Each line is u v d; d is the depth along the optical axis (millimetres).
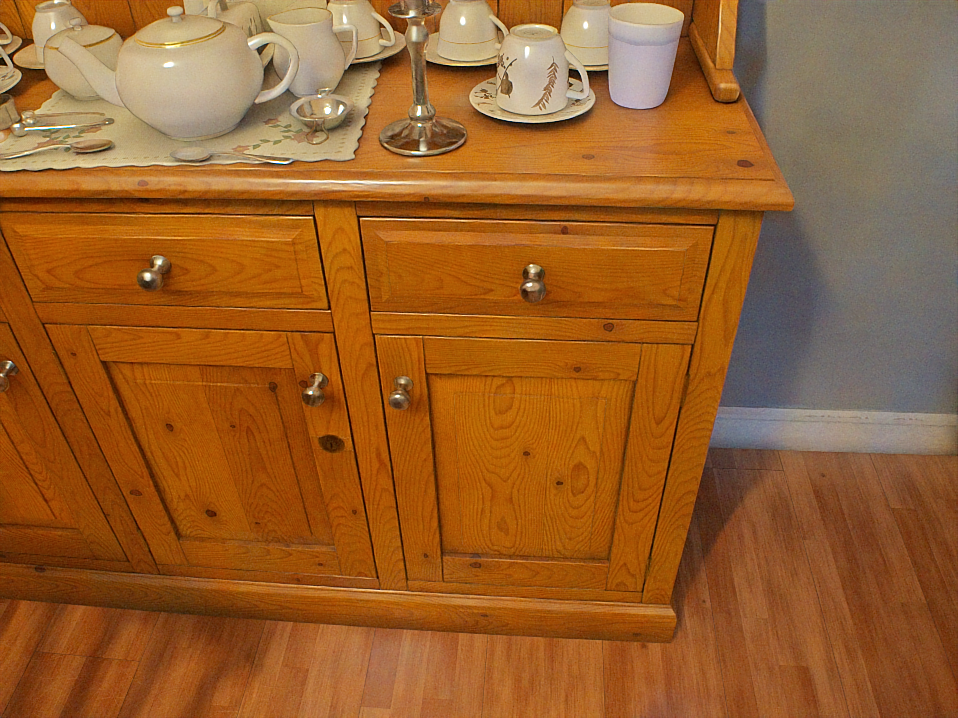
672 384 954
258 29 1039
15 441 1123
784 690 1234
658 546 1160
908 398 1541
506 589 1259
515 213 820
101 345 982
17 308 952
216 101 806
